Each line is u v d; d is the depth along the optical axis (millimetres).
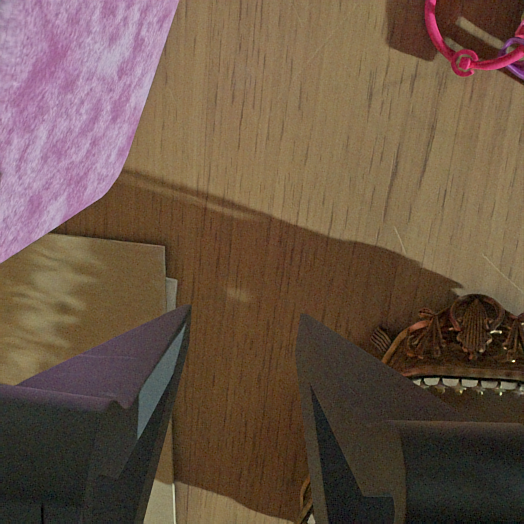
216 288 329
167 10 250
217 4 286
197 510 376
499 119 273
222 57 293
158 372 135
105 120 243
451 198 288
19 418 96
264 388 341
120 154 273
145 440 142
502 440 101
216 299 331
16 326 362
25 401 98
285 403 340
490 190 283
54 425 96
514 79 267
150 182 320
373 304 312
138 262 331
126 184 324
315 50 283
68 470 94
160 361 136
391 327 313
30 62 179
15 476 93
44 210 230
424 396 128
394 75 278
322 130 292
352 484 140
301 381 163
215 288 330
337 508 136
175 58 298
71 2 184
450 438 100
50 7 176
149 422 145
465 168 283
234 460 359
